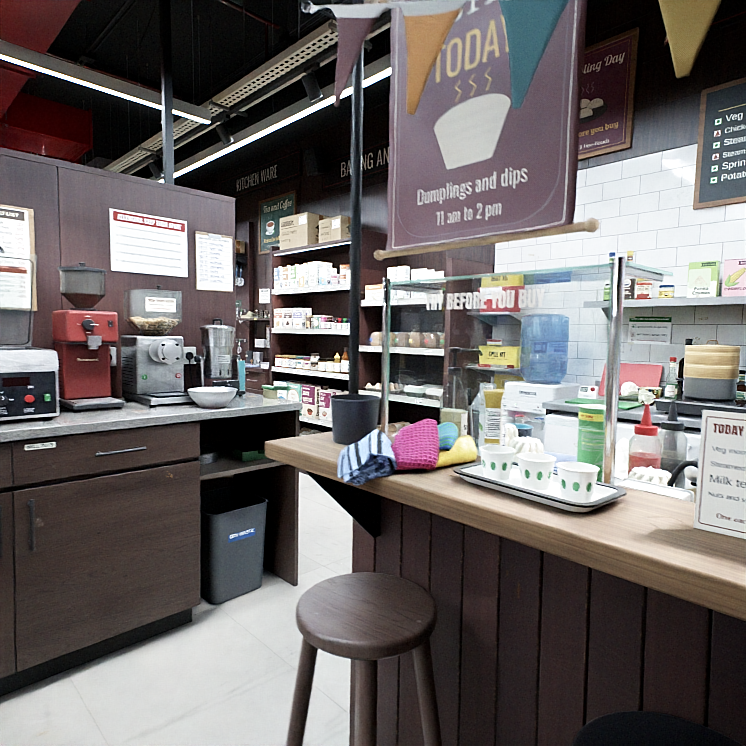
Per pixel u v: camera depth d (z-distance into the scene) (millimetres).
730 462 637
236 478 2934
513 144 907
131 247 2519
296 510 2537
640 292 2710
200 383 2584
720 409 2145
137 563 2015
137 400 2320
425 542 1131
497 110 929
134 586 2014
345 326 4105
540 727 950
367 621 949
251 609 2350
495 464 827
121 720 1690
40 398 1857
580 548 620
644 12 2832
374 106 4314
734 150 2543
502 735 1009
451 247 1008
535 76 875
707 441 653
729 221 2584
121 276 2503
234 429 2931
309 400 4469
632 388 2777
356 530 1294
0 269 1967
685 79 2702
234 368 2724
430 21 848
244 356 5930
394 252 1114
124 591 1990
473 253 3663
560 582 910
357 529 1291
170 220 2638
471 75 967
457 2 810
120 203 2481
